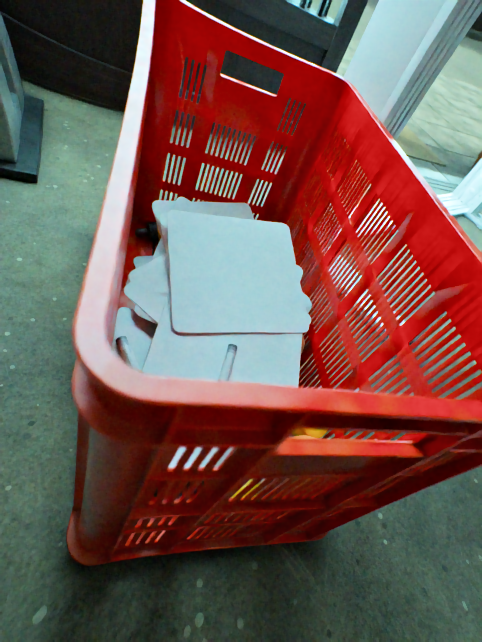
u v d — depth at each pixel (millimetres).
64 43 910
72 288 593
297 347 539
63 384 490
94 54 932
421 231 398
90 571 385
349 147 563
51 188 726
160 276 530
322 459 245
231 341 511
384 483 312
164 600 390
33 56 911
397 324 410
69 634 362
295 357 530
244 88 595
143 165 664
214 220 592
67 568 381
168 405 140
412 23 619
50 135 836
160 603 388
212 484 258
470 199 1489
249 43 553
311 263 620
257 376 497
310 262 624
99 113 975
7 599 364
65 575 379
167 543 397
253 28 968
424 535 536
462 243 347
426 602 485
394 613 463
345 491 311
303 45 1026
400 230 429
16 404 456
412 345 386
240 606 409
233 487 239
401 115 697
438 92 3139
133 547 391
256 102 613
